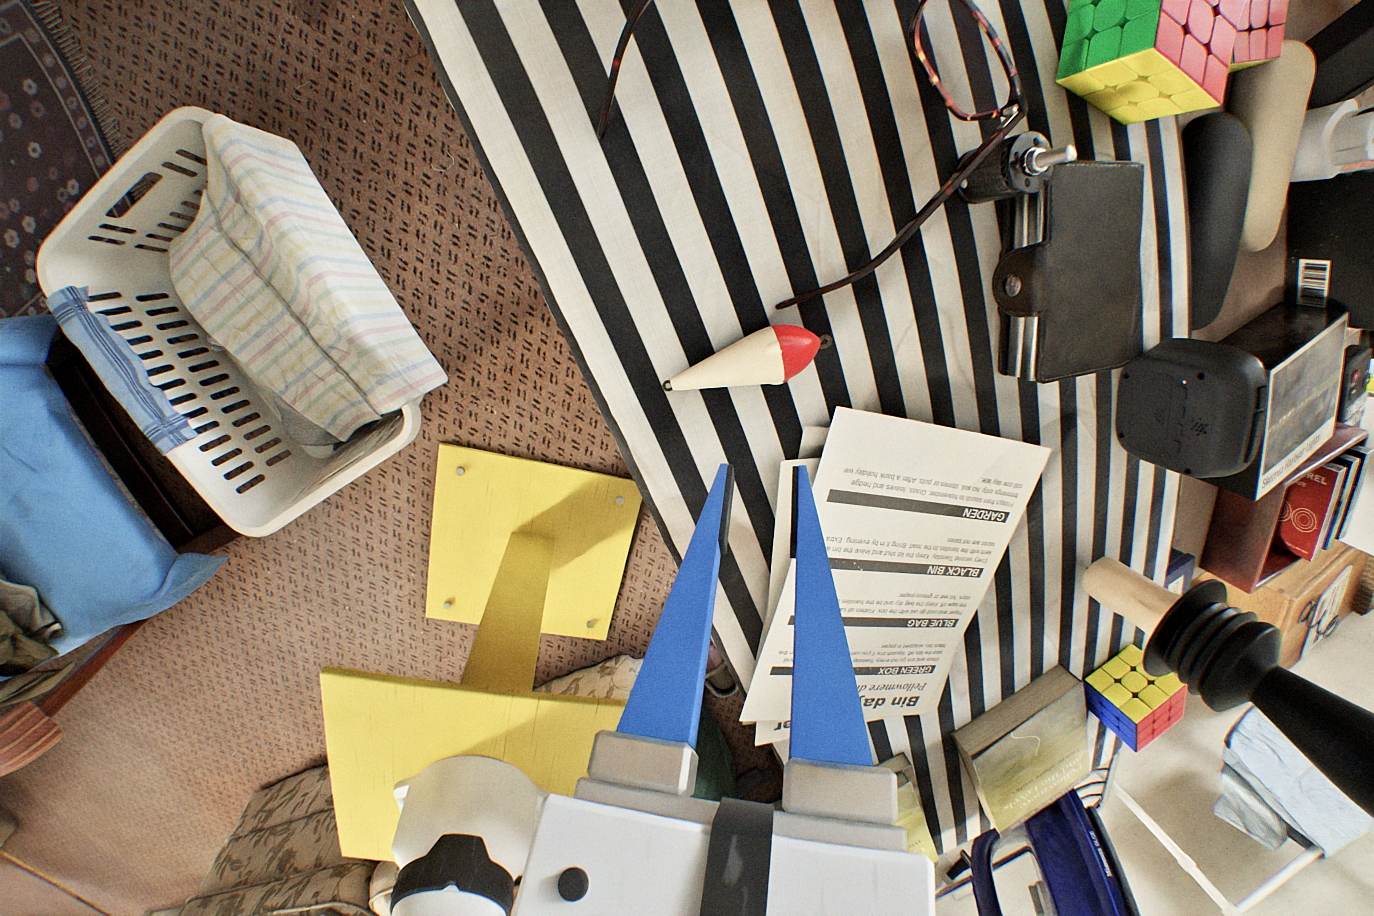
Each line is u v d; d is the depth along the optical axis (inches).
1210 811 40.59
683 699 4.75
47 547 22.78
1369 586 41.22
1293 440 12.21
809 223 7.99
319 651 43.49
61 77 22.58
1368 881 28.95
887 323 8.93
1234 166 9.35
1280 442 12.08
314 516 38.52
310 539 39.20
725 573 10.51
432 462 38.53
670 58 6.72
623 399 8.71
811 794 3.97
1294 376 11.17
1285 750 34.48
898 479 9.81
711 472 9.53
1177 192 8.70
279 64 26.20
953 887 21.05
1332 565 38.86
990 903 17.80
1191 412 8.65
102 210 20.99
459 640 45.44
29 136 23.38
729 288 8.23
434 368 31.99
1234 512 15.24
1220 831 38.46
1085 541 12.20
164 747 45.05
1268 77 8.76
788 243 8.07
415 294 33.61
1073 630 13.64
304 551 39.51
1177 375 8.72
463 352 35.74
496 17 6.13
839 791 3.94
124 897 54.89
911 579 10.91
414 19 6.21
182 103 25.63
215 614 40.26
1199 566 17.24
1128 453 11.27
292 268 24.19
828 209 7.95
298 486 33.13
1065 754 14.80
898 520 10.21
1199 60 5.61
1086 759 15.35
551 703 19.57
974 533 10.74
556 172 7.12
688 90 6.94
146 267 27.31
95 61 22.91
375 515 39.40
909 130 7.63
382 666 45.23
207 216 24.46
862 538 10.21
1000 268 8.53
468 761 19.79
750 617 11.10
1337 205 10.09
